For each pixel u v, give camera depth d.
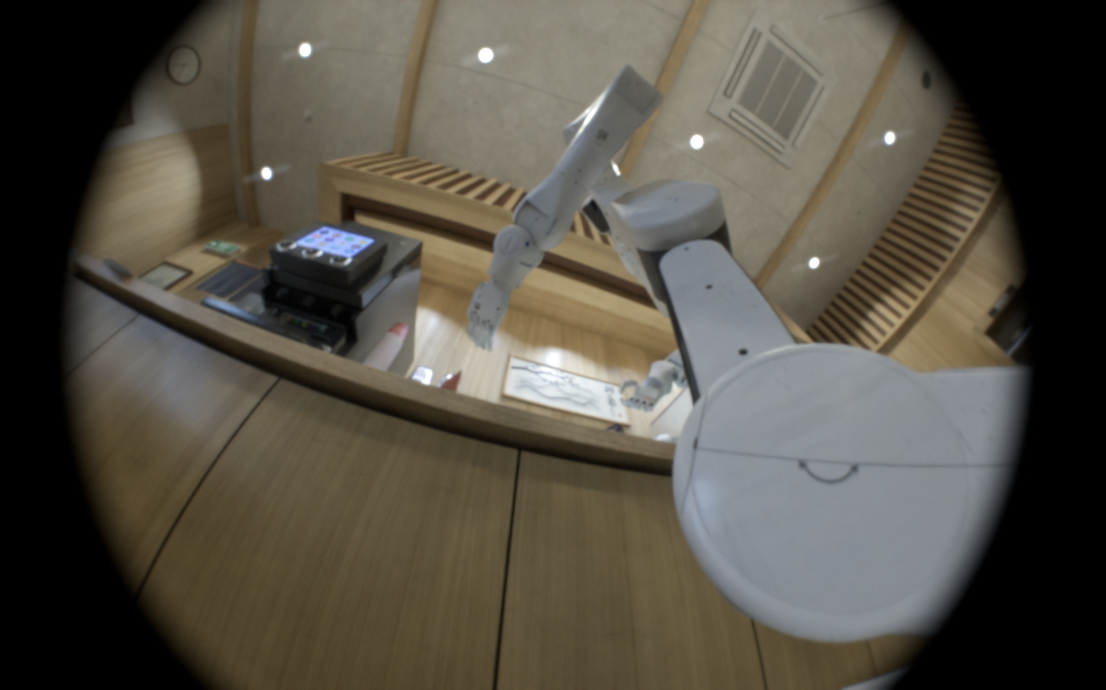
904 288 1.775
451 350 2.002
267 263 2.294
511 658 0.252
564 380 2.146
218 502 0.240
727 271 0.276
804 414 0.118
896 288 1.844
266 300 0.754
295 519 0.279
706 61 1.473
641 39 1.438
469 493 0.402
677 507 0.126
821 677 0.249
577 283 1.782
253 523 0.249
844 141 1.591
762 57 1.355
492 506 0.399
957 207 1.199
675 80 1.594
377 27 1.356
